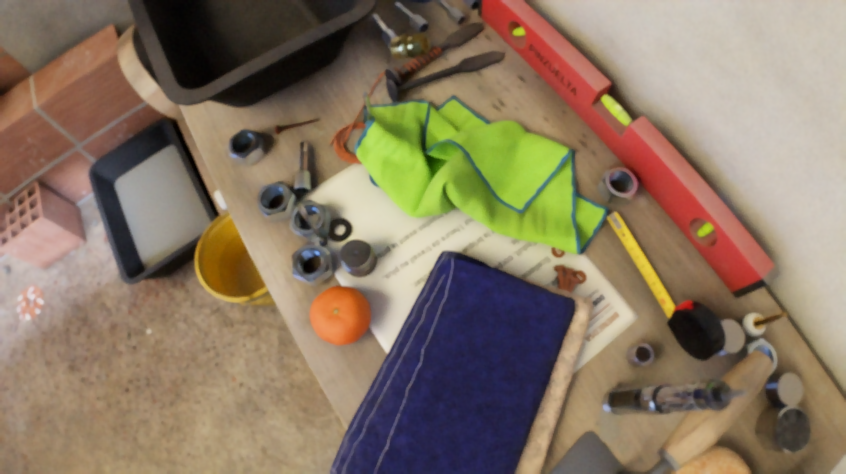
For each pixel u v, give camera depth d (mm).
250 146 473
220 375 1153
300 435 1096
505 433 334
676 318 373
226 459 1072
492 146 434
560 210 433
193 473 1057
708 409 220
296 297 411
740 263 371
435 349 361
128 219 1271
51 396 1124
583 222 430
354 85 499
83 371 1154
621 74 456
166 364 1164
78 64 1046
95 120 1163
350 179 455
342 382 382
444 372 353
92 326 1204
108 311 1221
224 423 1106
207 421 1108
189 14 547
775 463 340
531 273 414
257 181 457
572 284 406
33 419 1096
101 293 1242
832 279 336
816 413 353
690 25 345
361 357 390
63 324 1206
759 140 345
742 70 324
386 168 433
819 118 282
